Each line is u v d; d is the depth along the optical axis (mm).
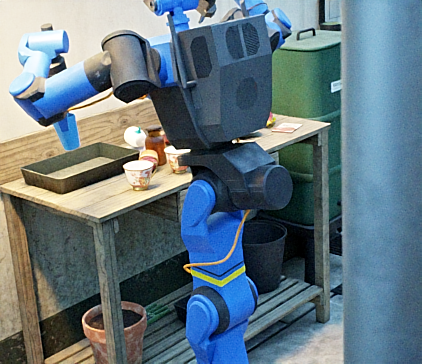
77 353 3046
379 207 427
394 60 401
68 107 2072
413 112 411
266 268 3358
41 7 2773
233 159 2104
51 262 3005
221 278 2274
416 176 423
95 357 2887
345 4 409
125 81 1950
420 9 395
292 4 3775
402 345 454
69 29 2875
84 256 3118
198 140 2111
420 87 408
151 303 3385
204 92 2042
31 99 2060
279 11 2542
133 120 3142
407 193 425
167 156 2736
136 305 2953
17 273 2853
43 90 2049
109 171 2752
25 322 2913
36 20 2768
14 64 2735
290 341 3370
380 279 441
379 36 399
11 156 2763
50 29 2346
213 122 2050
